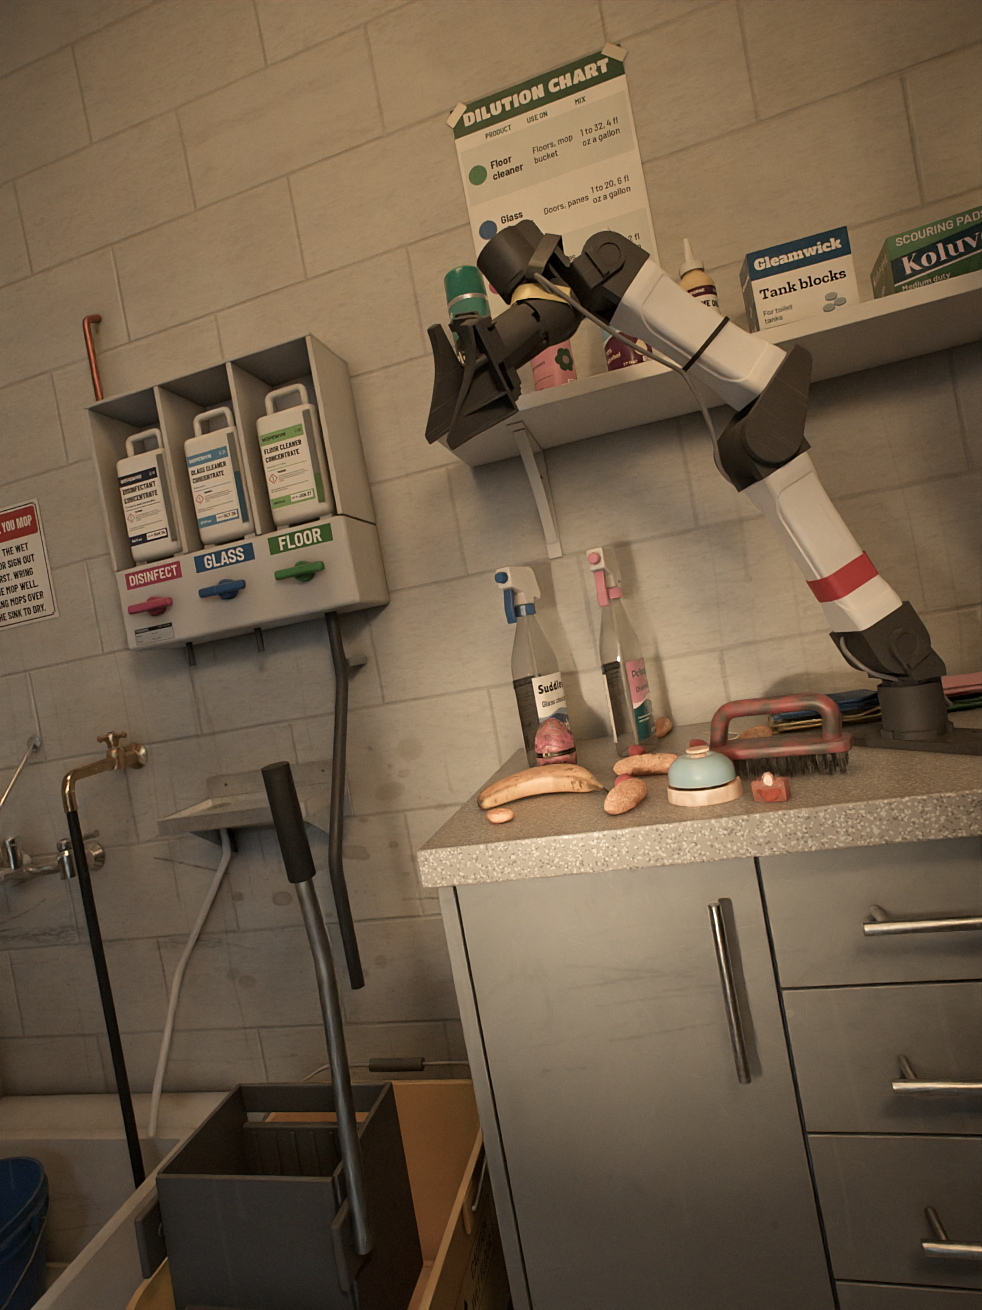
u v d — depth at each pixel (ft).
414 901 4.361
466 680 4.194
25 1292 3.971
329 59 4.189
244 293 4.421
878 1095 2.153
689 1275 2.334
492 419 2.415
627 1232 2.379
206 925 4.760
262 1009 4.685
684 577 3.844
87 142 4.648
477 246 4.020
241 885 4.671
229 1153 3.146
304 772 4.489
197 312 4.513
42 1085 5.204
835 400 3.602
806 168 3.574
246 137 4.356
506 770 3.515
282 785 2.491
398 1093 3.930
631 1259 2.381
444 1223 3.851
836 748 2.285
